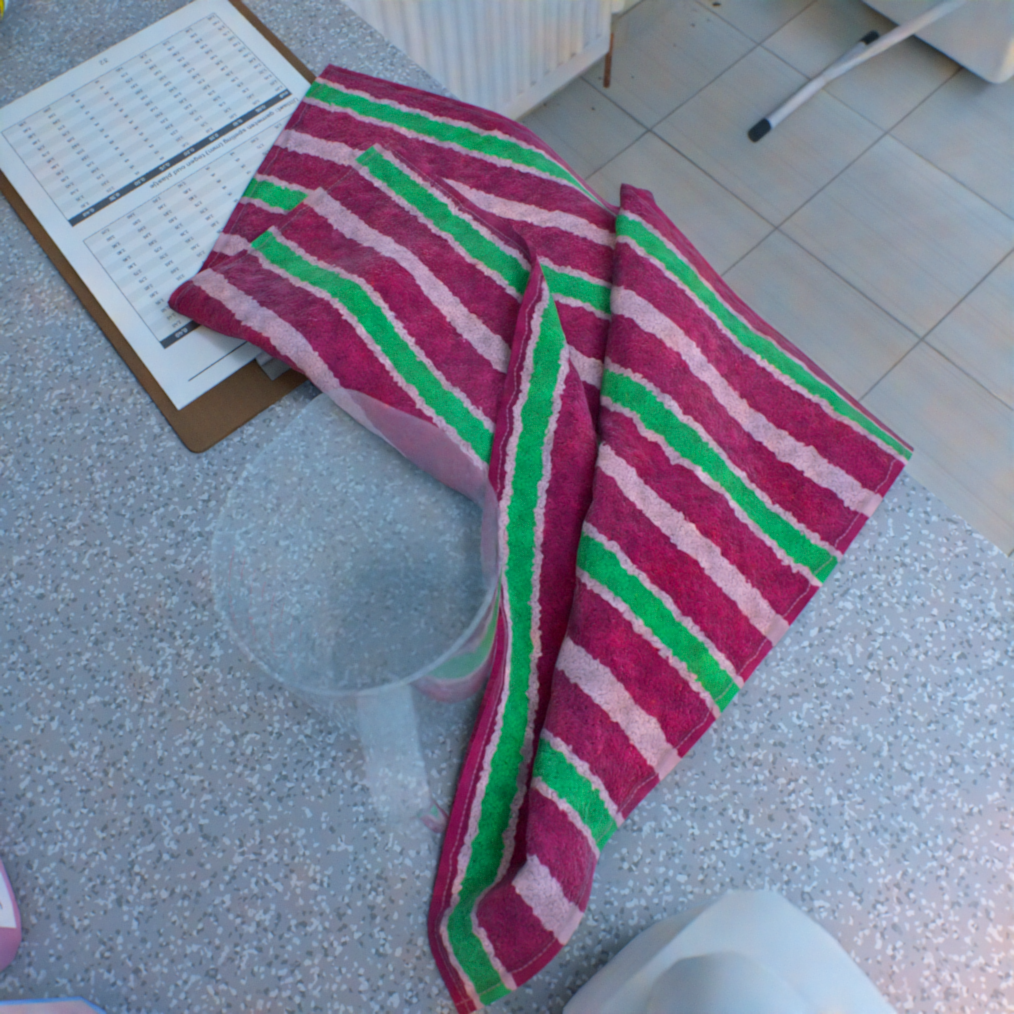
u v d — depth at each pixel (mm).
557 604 512
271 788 484
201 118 678
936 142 1856
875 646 506
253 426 574
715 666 487
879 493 539
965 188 1804
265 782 485
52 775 490
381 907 459
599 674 470
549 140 1886
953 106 1894
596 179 1840
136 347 596
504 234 609
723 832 469
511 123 671
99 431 576
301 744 493
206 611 525
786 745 486
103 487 560
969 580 520
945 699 493
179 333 600
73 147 669
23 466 567
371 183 637
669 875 461
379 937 453
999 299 1695
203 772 488
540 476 530
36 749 496
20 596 532
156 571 536
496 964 426
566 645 482
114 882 467
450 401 555
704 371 560
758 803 474
